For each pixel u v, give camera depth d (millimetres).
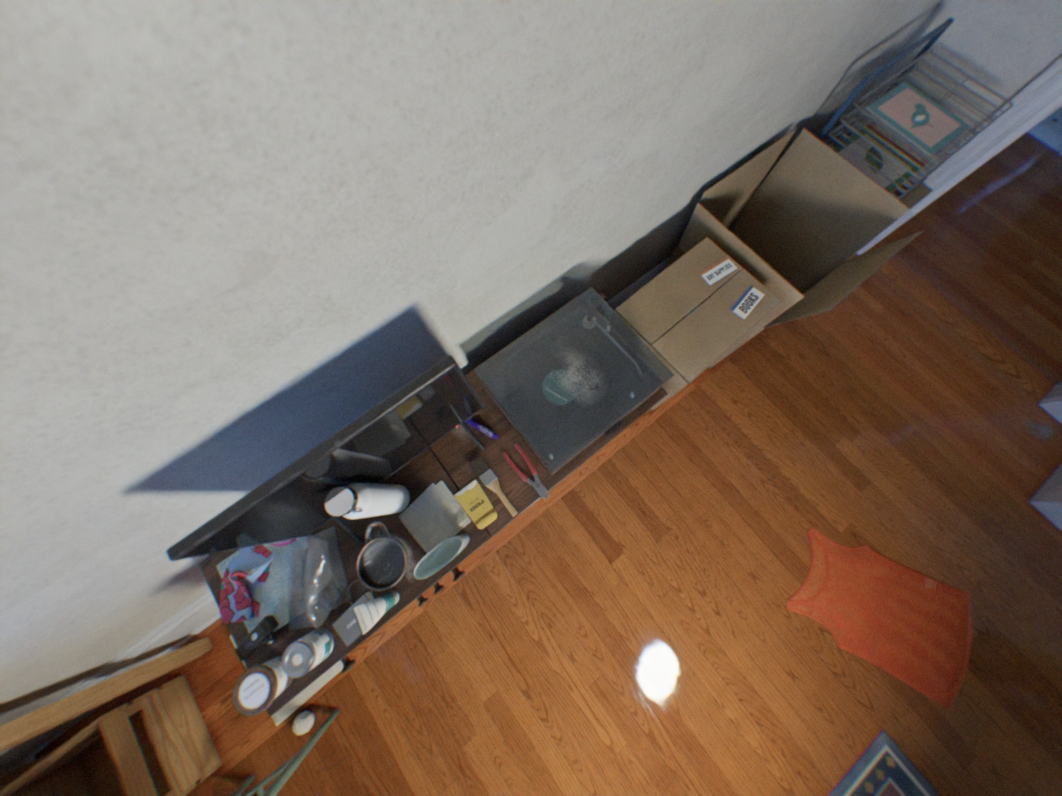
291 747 1211
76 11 224
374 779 1187
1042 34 1036
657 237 1193
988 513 1417
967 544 1386
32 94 237
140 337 401
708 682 1261
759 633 1303
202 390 511
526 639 1299
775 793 1175
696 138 841
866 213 1144
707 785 1181
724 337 958
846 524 1407
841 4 783
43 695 960
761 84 836
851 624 1309
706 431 1512
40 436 416
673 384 990
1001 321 1653
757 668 1273
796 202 1281
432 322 745
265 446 714
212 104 294
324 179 394
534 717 1234
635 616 1319
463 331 859
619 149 687
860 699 1246
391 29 329
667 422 1523
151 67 259
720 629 1307
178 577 921
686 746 1210
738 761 1199
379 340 680
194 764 1137
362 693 1254
